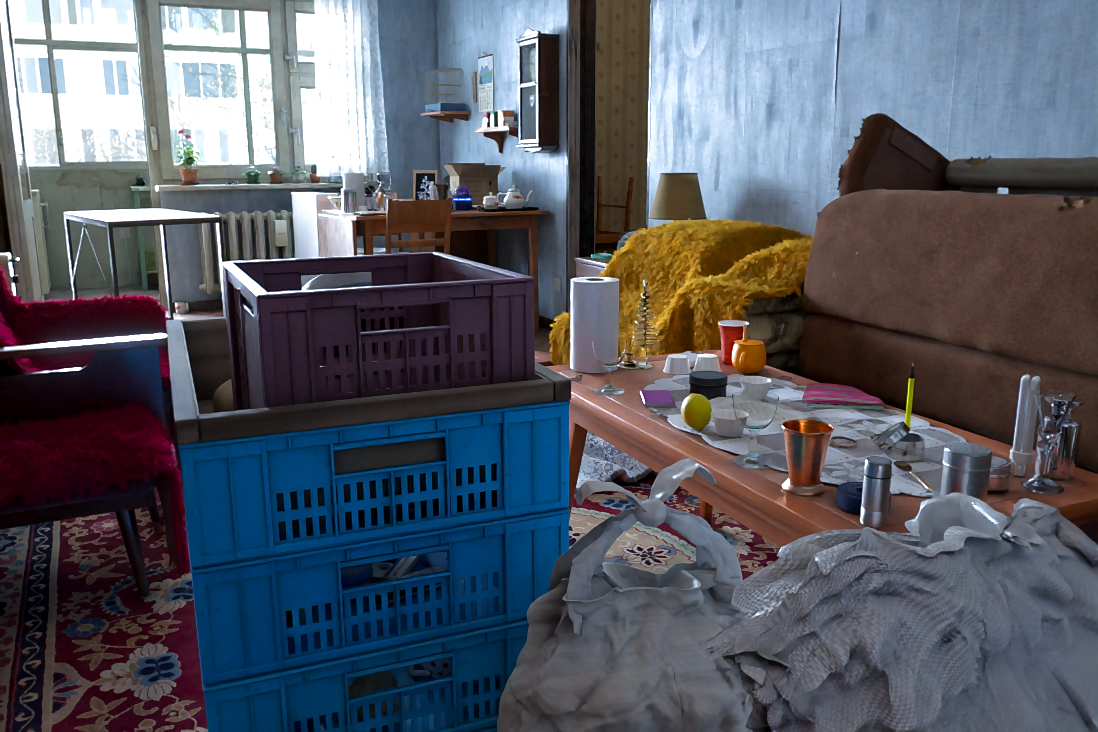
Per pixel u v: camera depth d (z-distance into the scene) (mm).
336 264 1199
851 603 598
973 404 2111
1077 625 678
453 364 957
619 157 6551
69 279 7683
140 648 1945
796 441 1427
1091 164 2295
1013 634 630
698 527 889
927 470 1553
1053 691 641
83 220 5173
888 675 569
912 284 2268
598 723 827
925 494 1438
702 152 4145
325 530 948
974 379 2094
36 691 1782
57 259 7612
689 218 3566
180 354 1116
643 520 874
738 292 2684
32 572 2309
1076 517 1409
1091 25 2506
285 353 880
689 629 876
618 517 877
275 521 889
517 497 988
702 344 2769
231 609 887
